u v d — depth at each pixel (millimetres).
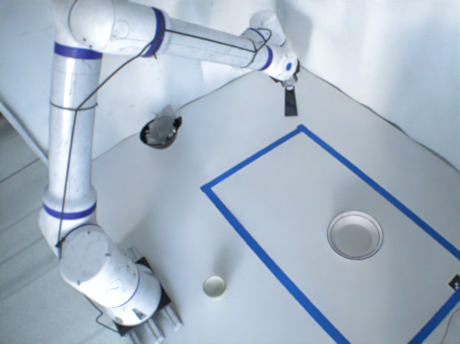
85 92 668
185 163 1323
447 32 967
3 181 2297
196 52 746
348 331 920
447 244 1077
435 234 1102
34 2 838
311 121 1451
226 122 1463
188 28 696
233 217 1164
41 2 852
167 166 1317
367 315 947
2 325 1587
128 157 1356
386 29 1166
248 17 1468
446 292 976
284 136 1398
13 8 811
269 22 1063
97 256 724
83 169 761
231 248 1091
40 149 1145
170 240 1111
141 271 911
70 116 668
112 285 749
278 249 1087
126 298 816
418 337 897
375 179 1251
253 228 1136
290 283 1015
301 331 924
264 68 988
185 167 1310
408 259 1051
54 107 652
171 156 1350
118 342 1573
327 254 1072
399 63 1209
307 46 1575
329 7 1309
